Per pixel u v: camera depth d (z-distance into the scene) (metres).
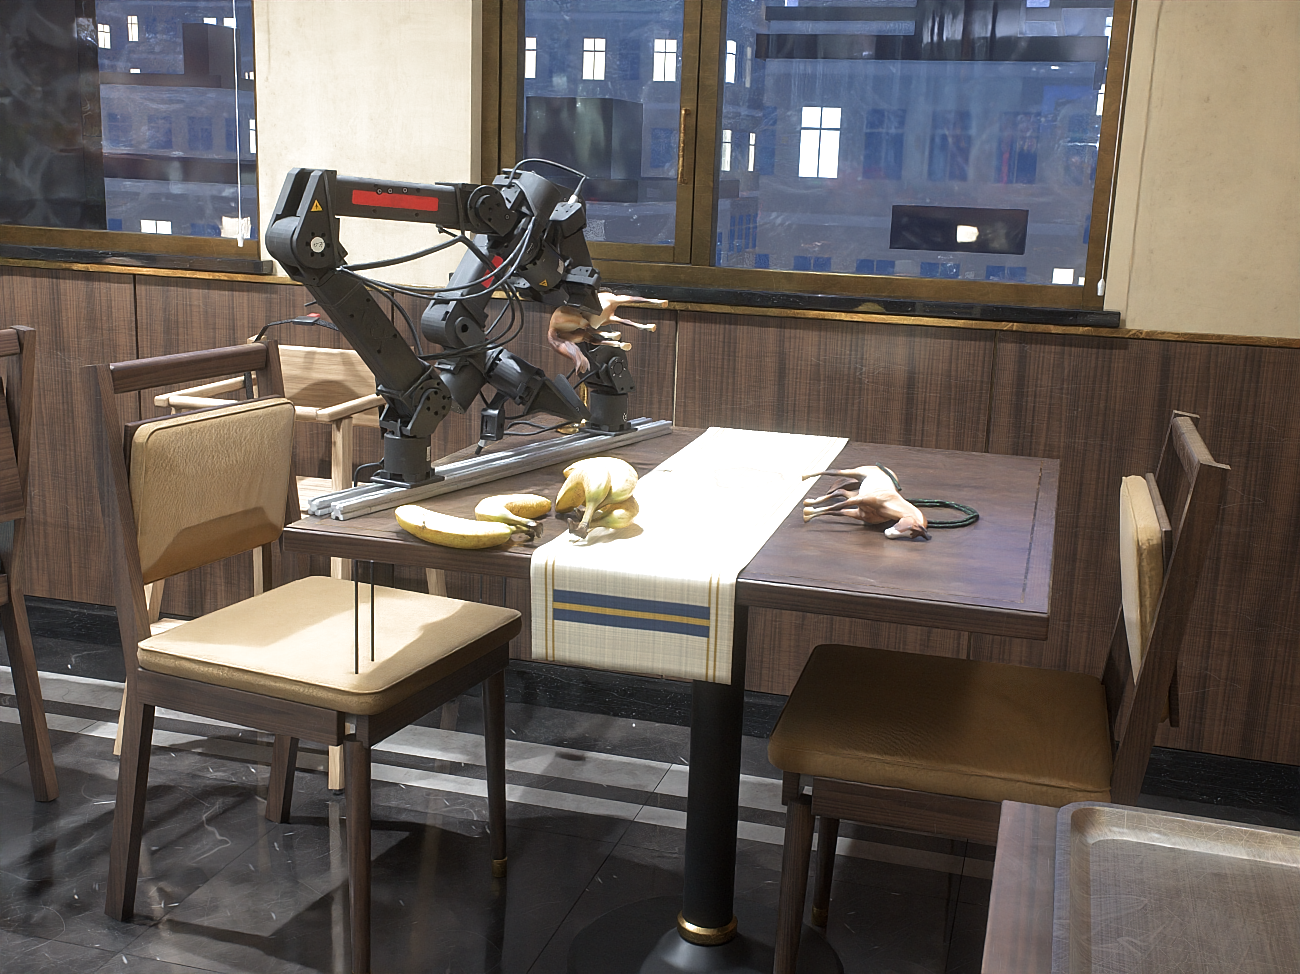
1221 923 0.940
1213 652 2.848
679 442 2.403
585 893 2.452
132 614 2.193
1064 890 0.941
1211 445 2.774
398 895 2.425
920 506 2.001
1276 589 2.793
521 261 1.979
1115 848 1.038
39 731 2.701
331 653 2.144
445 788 2.838
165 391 3.391
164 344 3.367
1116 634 2.146
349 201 1.794
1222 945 0.914
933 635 2.996
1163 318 2.766
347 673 2.074
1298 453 2.734
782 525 1.870
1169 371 2.768
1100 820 1.065
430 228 3.143
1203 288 2.736
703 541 1.772
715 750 2.123
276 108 3.188
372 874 2.492
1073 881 0.966
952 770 1.837
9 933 2.276
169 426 2.198
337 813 2.716
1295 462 2.739
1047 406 2.843
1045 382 2.835
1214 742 2.882
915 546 1.789
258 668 2.101
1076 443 2.842
